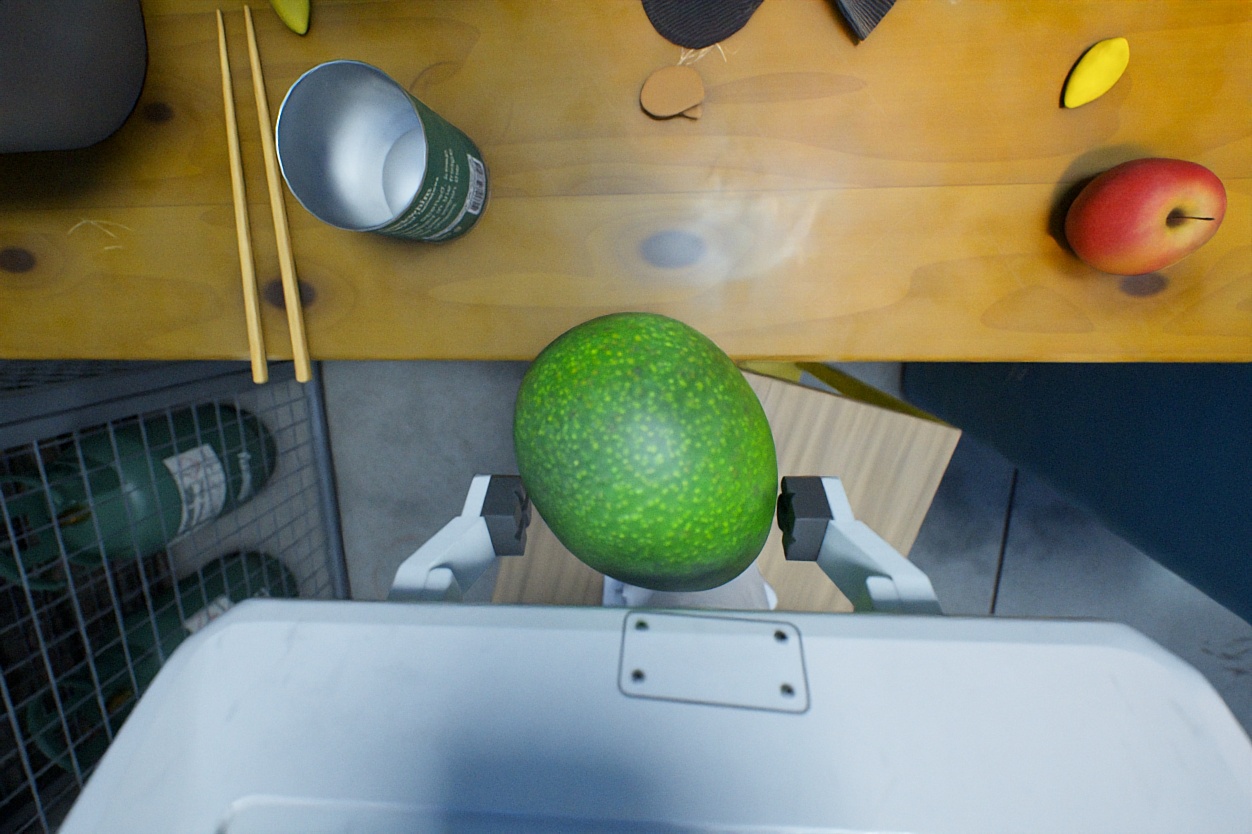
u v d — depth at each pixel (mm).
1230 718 96
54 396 721
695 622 115
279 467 1401
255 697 109
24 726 1148
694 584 150
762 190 357
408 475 1372
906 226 354
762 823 89
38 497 1032
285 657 114
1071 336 360
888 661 106
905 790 91
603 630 114
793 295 370
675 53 343
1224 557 480
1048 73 328
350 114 311
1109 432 614
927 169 345
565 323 389
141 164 391
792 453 568
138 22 362
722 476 127
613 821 91
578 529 135
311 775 98
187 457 1116
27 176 401
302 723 105
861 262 361
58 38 308
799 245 362
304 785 97
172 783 97
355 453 1372
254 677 112
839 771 93
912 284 361
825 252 362
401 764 98
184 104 378
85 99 341
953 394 966
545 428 132
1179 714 96
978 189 345
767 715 100
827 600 602
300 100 273
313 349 411
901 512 572
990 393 852
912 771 92
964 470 1240
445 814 95
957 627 110
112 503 1017
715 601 466
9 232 412
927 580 126
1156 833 84
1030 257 351
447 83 360
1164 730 94
